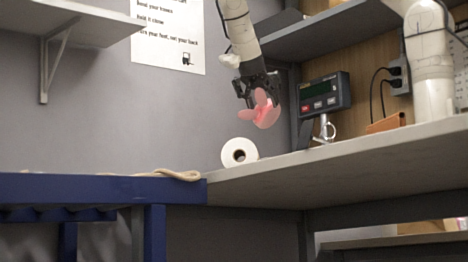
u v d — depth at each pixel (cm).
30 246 217.0
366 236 305.3
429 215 232.5
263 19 290.8
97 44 237.6
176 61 260.7
